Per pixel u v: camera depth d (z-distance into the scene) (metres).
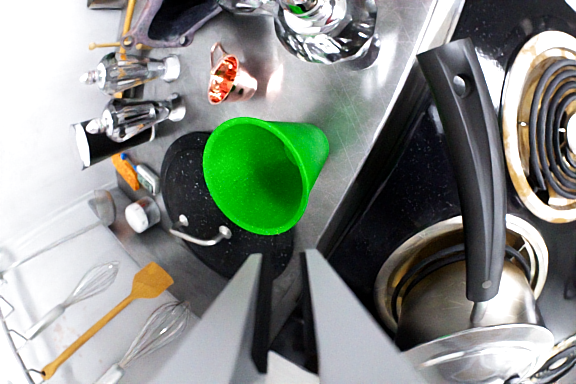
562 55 0.068
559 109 0.086
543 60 0.087
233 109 0.253
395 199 0.215
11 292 0.185
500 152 0.061
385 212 0.225
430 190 0.194
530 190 0.136
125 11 0.256
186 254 0.439
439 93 0.063
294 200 0.184
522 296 0.113
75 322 0.242
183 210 0.331
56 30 0.174
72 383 0.159
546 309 0.152
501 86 0.122
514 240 0.177
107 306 0.299
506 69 0.112
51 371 0.124
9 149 0.195
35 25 0.125
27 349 0.140
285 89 0.216
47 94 0.235
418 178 0.195
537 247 0.145
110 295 0.317
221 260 0.345
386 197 0.218
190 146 0.292
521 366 0.081
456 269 0.179
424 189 0.196
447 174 0.180
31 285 0.229
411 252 0.237
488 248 0.078
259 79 0.223
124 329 0.284
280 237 0.289
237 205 0.181
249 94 0.214
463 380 0.106
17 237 0.258
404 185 0.205
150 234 0.442
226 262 0.342
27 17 0.098
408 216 0.215
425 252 0.259
